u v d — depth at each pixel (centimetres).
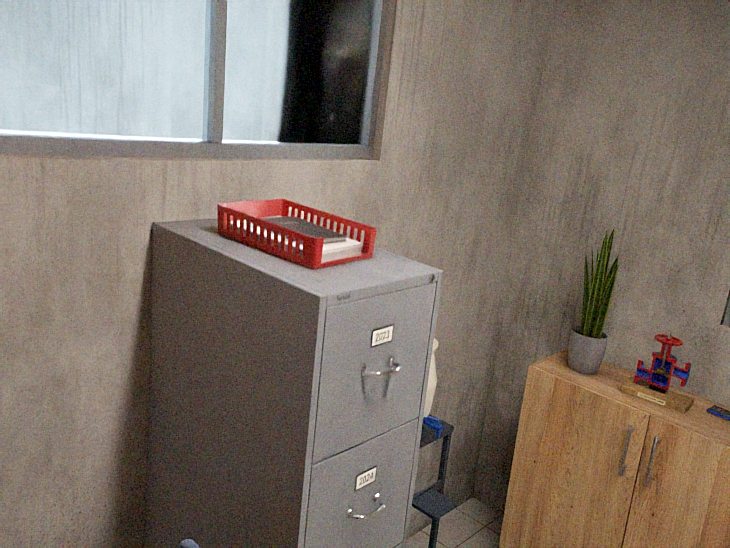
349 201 249.4
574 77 316.7
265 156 220.8
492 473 370.8
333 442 171.1
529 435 310.2
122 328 193.8
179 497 201.4
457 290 318.1
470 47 280.4
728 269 287.4
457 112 284.6
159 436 204.2
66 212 174.8
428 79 265.8
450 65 273.7
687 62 287.9
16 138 166.2
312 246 170.9
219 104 203.8
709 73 283.5
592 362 302.6
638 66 299.4
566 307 332.2
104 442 198.6
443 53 268.7
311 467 167.4
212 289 179.3
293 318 161.2
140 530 215.9
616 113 307.1
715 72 282.2
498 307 350.6
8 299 169.8
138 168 185.9
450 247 305.1
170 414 199.1
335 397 167.4
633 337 314.2
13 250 167.9
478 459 375.2
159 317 196.3
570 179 323.3
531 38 311.6
